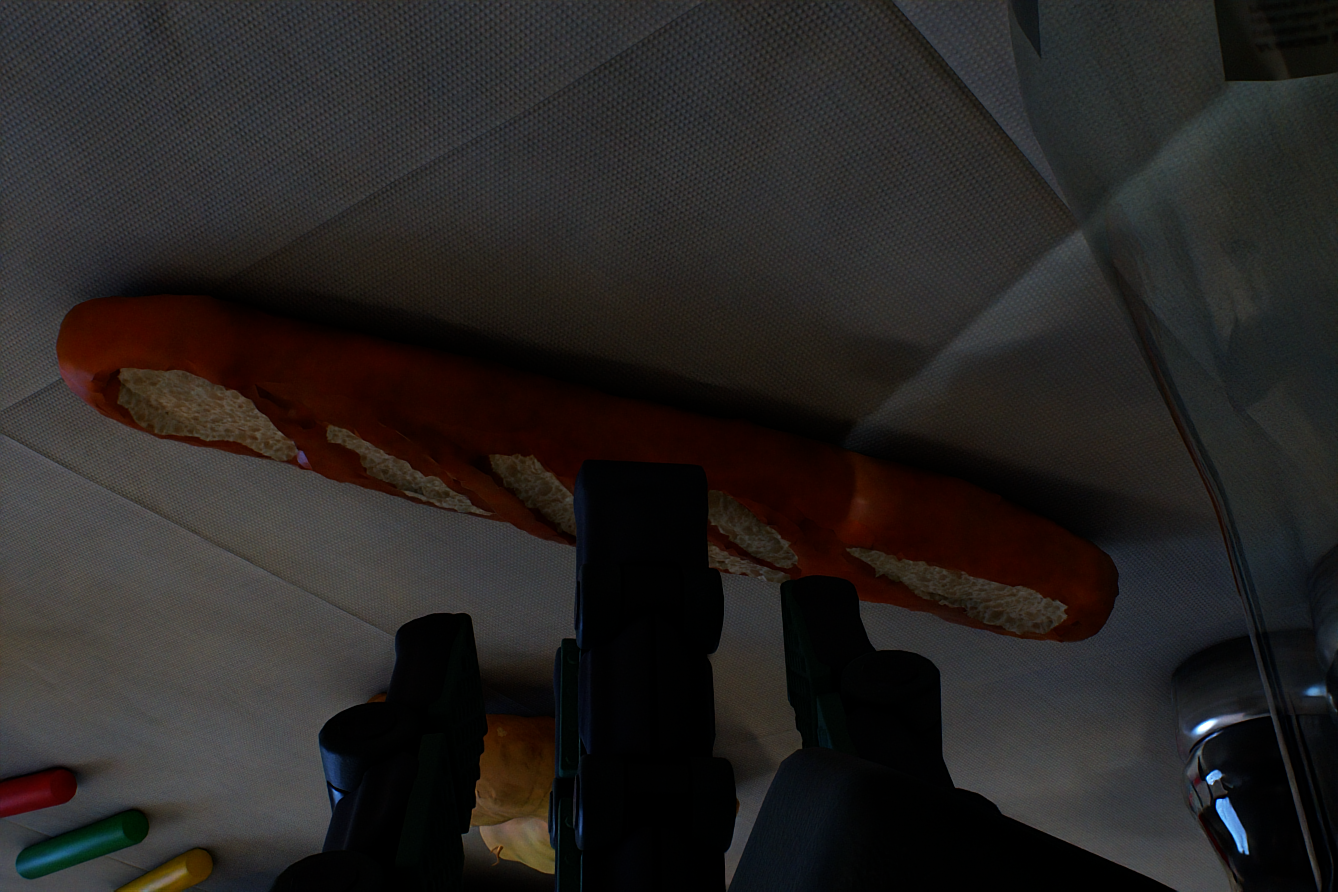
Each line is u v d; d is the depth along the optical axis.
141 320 0.343
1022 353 0.355
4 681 0.535
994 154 0.305
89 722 0.559
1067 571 0.391
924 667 0.266
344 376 0.349
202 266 0.348
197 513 0.435
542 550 0.441
